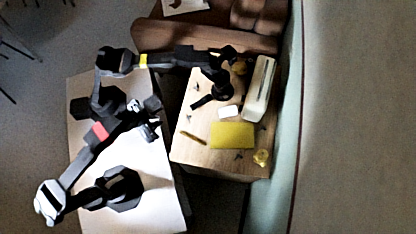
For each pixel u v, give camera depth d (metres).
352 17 0.415
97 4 2.010
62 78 1.696
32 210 1.295
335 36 0.501
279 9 1.027
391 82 0.273
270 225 0.741
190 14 1.406
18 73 1.705
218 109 0.986
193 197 1.421
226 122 0.978
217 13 1.417
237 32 1.156
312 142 0.552
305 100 0.670
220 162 0.938
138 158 0.978
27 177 1.381
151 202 0.913
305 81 0.700
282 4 1.037
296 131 0.704
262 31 1.154
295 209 0.556
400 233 0.191
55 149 1.479
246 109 0.885
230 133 0.961
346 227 0.308
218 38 1.144
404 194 0.206
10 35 1.881
